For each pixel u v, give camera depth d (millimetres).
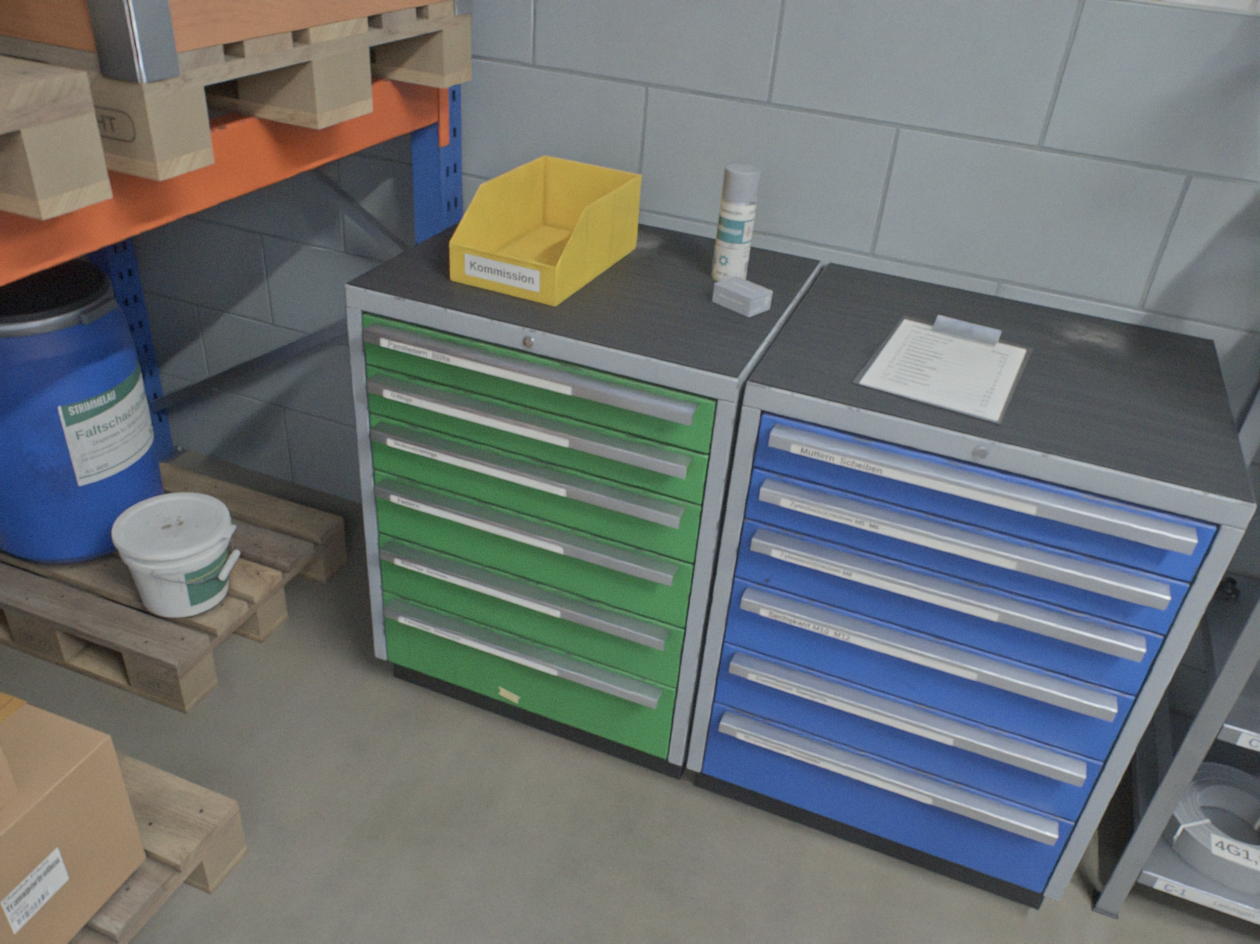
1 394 2063
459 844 1945
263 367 2759
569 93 2058
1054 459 1424
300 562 2437
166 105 1258
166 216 1453
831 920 1868
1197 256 1776
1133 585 1443
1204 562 1416
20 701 1587
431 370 1765
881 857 1994
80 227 1322
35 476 2173
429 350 1702
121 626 2175
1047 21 1689
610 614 1877
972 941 1853
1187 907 1950
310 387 2730
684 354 1605
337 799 2012
